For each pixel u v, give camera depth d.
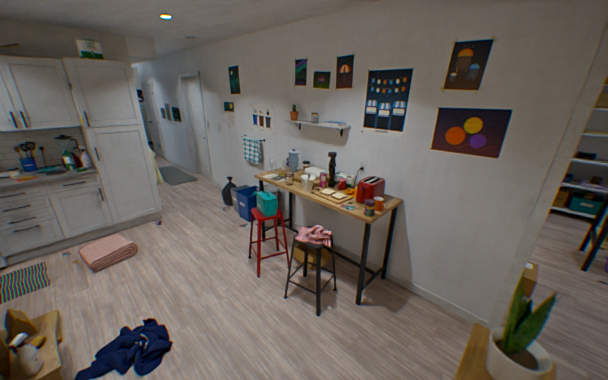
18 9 2.261
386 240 2.481
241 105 3.677
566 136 1.428
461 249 2.000
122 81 2.941
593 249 2.604
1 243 2.589
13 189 2.547
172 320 2.087
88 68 2.705
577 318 2.134
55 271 2.637
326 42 2.399
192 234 3.331
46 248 2.904
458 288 2.095
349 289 2.428
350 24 2.184
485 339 0.950
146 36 3.369
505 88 1.571
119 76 2.909
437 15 1.726
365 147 2.386
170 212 3.924
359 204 2.120
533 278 2.304
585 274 2.652
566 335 1.984
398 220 2.332
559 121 1.442
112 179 3.132
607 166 3.684
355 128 2.411
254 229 3.462
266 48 3.004
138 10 2.263
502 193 1.718
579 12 1.294
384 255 2.472
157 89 6.015
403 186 2.213
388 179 2.299
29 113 2.665
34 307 2.201
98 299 2.290
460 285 2.077
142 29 2.978
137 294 2.349
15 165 2.907
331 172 2.415
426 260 2.235
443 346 1.891
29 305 2.221
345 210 2.015
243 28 2.893
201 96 4.470
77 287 2.427
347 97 2.388
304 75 2.691
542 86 1.455
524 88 1.511
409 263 2.364
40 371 1.469
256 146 3.555
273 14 2.352
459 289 2.091
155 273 2.619
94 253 2.676
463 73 1.702
